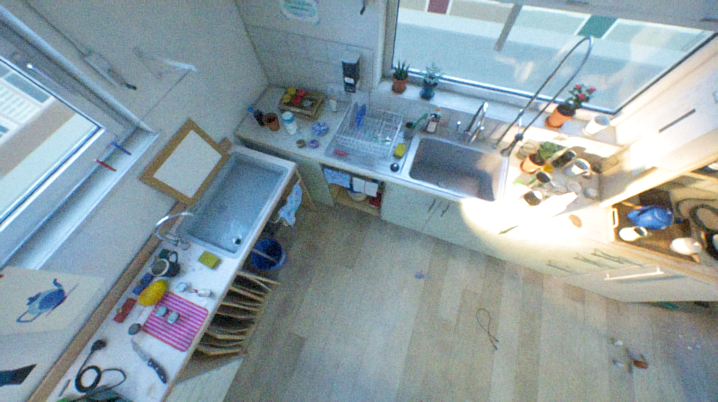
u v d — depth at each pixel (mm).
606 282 1726
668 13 938
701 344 1827
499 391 1760
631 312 1937
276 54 1665
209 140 1524
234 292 2004
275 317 2038
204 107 1464
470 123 1482
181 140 1372
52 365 1135
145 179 1254
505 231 1516
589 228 1338
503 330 1923
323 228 2358
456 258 2179
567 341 1872
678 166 1034
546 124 1429
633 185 1228
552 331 1905
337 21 1318
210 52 1390
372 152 1590
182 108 1337
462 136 1586
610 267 1518
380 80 1663
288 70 1754
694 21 948
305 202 2306
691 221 1330
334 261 2216
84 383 1151
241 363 1907
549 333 1900
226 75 1541
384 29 1373
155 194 1345
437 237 2152
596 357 1821
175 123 1326
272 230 2340
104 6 925
